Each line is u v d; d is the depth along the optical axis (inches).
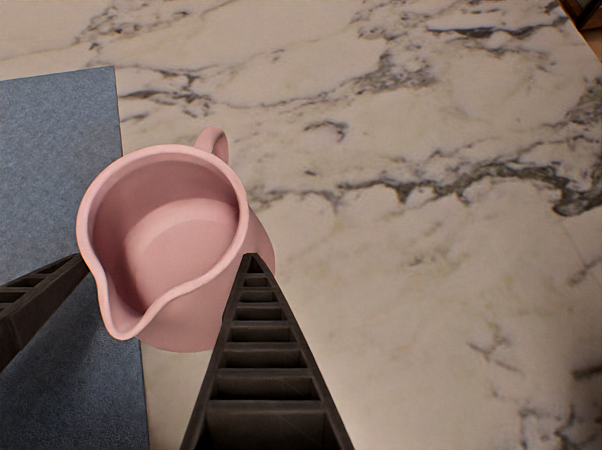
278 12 13.35
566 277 10.23
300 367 4.35
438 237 10.48
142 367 8.87
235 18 13.15
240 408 3.52
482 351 9.41
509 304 9.88
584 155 11.73
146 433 8.27
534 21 13.79
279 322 4.78
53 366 8.68
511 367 9.31
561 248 10.54
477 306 9.82
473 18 13.70
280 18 13.25
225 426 3.56
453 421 8.80
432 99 12.25
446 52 13.03
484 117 12.08
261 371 3.97
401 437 8.63
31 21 12.64
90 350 8.84
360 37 13.10
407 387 9.02
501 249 10.44
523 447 8.67
